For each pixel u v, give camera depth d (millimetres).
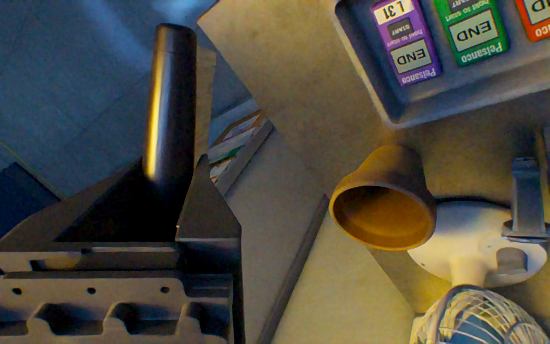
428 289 595
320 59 393
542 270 467
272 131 1051
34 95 2354
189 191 140
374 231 430
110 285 94
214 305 97
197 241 110
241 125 1419
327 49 382
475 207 427
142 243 107
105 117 2191
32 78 2228
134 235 162
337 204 413
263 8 380
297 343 794
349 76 392
